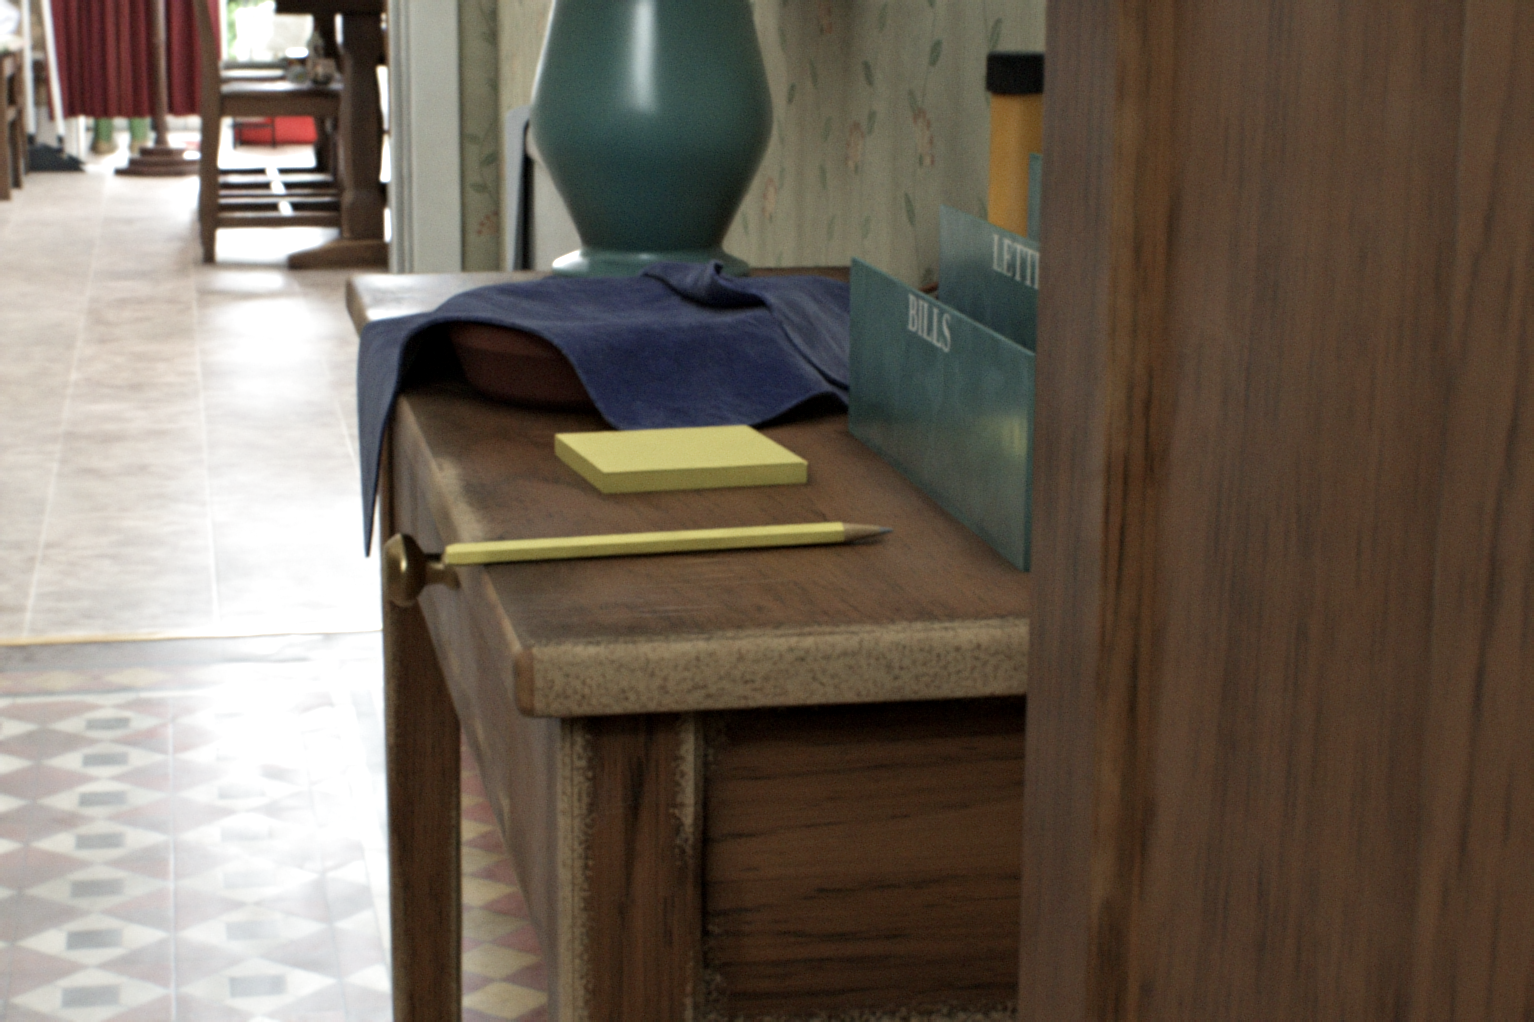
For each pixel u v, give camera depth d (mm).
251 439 5345
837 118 1875
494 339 1209
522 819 1030
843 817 899
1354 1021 471
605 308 1297
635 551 955
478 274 1637
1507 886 398
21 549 4457
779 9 2041
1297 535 488
